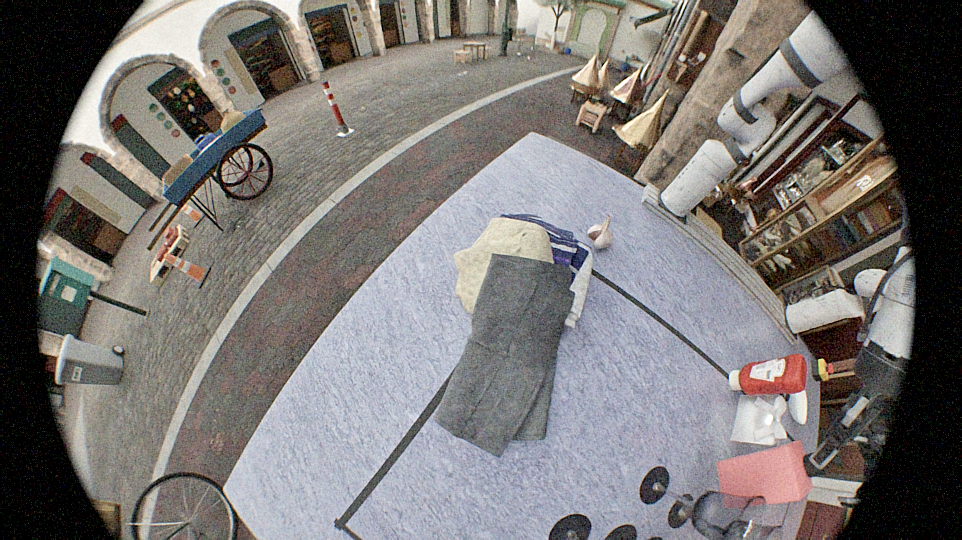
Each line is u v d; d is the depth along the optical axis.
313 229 1.422
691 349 0.312
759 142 0.160
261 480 0.199
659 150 1.011
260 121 1.244
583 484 0.231
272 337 1.070
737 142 0.214
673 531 0.166
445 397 0.271
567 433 0.266
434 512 0.216
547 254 0.287
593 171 0.510
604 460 0.245
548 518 0.210
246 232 1.448
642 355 0.312
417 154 1.781
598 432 0.264
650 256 0.397
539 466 0.247
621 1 3.219
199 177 0.971
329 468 0.231
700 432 0.243
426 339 0.323
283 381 0.966
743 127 0.169
